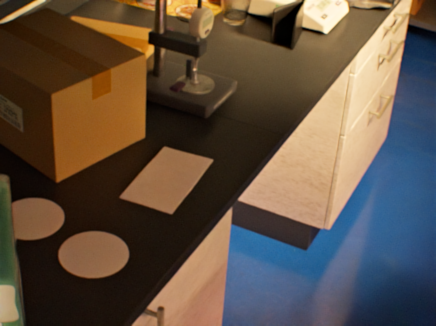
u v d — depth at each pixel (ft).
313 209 8.272
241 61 6.047
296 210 8.381
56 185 4.619
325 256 8.540
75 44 4.821
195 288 5.004
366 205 9.338
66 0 6.540
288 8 6.304
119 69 4.635
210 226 4.449
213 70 5.899
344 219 9.094
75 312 3.786
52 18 5.125
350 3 7.097
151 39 5.377
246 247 8.593
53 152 4.525
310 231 8.452
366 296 8.049
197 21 5.099
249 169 4.872
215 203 4.573
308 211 8.315
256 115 5.402
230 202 4.637
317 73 5.967
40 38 4.869
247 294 7.991
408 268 8.439
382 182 9.746
